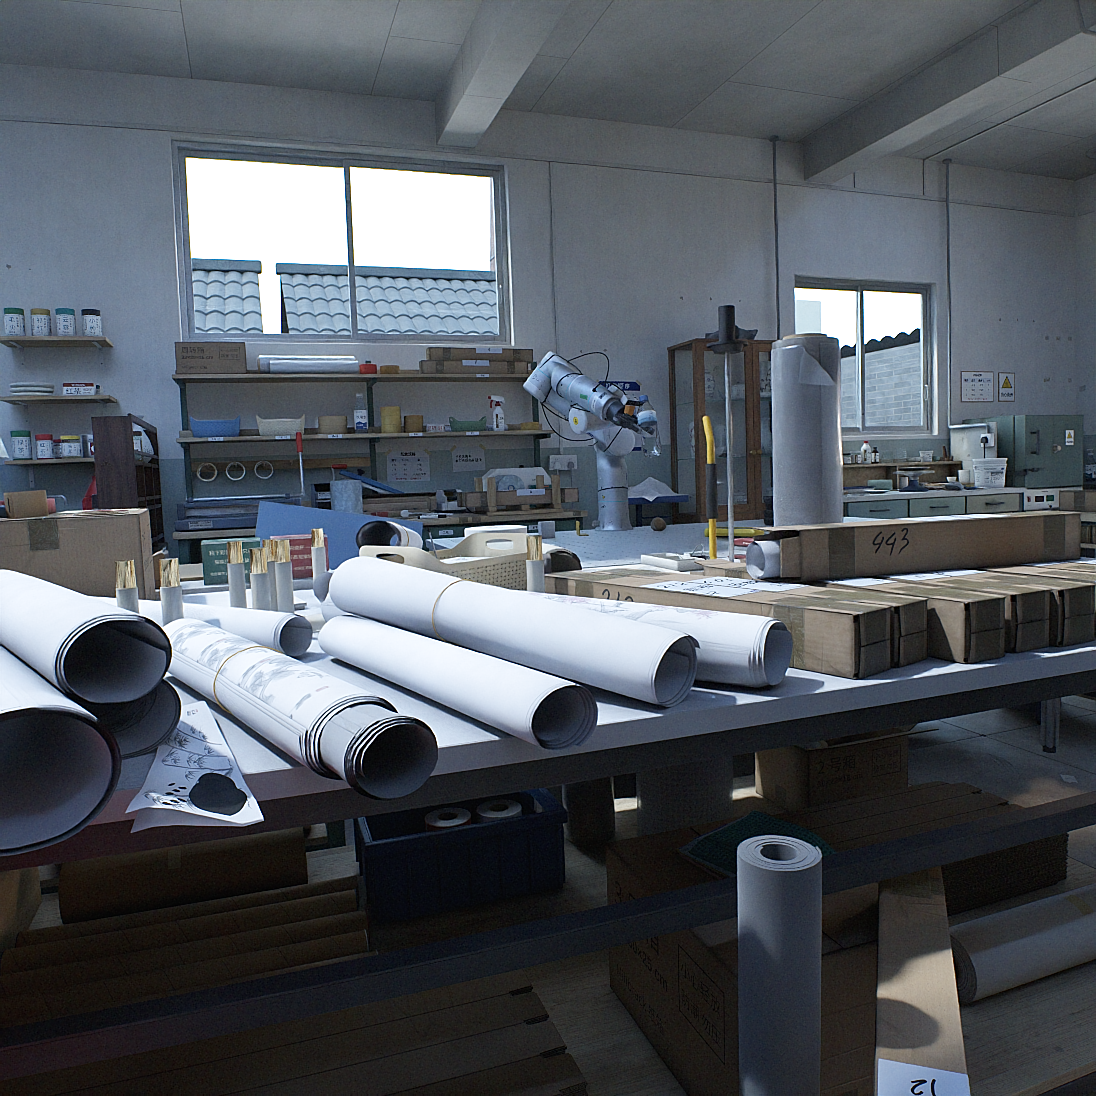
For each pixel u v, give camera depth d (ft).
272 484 14.729
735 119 16.440
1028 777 8.459
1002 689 3.327
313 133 14.541
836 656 3.102
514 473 15.450
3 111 12.955
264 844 5.537
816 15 12.585
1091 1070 3.690
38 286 13.307
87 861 5.269
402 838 5.129
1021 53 12.601
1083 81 14.935
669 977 3.729
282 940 4.733
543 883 5.491
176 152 14.001
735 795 7.029
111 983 4.278
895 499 16.604
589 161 16.206
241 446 14.515
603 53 13.620
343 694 2.238
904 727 6.761
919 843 3.263
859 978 3.346
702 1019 3.451
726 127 16.827
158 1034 2.344
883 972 2.745
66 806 1.984
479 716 2.586
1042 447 18.209
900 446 19.198
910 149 18.248
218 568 6.132
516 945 2.693
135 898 5.209
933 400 19.584
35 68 13.057
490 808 6.079
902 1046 2.381
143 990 4.278
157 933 4.793
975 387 19.807
